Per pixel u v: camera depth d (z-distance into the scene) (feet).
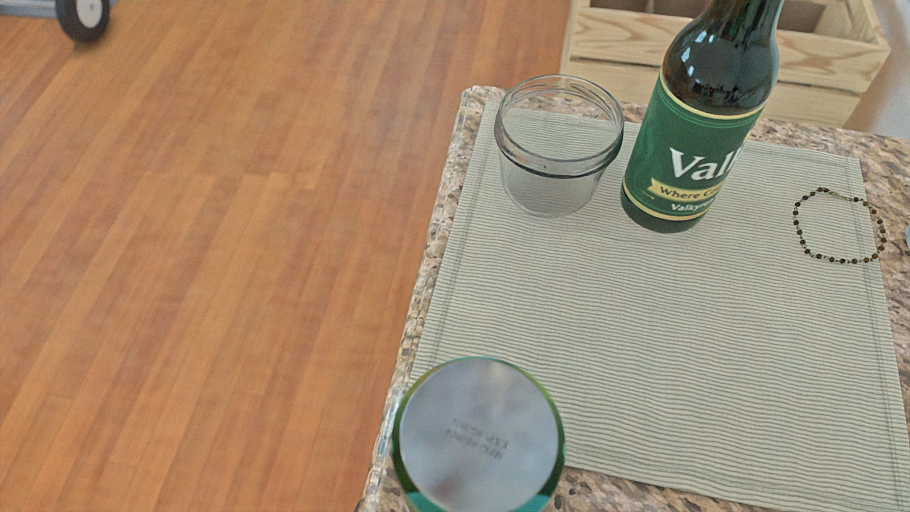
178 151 4.933
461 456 0.775
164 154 4.913
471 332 1.261
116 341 3.996
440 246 1.392
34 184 4.729
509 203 1.454
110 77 5.424
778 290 1.329
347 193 4.715
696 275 1.347
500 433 0.790
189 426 3.692
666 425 1.160
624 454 1.129
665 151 1.222
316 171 4.836
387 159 4.919
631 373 1.217
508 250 1.378
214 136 5.030
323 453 3.612
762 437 1.149
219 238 4.462
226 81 5.403
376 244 4.450
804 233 1.415
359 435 3.672
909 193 1.499
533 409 0.793
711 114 1.107
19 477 3.493
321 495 3.482
